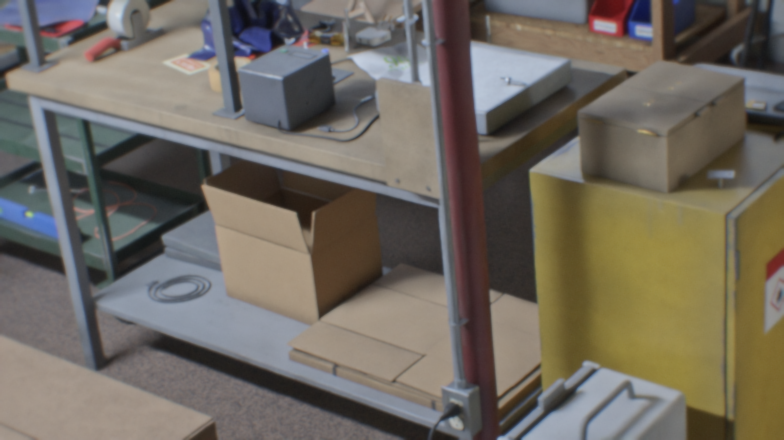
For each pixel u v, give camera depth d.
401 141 3.217
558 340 3.311
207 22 3.966
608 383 3.127
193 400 4.197
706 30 5.834
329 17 4.155
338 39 3.953
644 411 3.030
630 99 3.106
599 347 3.248
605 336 3.225
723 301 3.003
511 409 3.667
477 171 3.075
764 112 3.238
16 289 4.849
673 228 3.004
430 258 4.785
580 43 5.702
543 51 5.820
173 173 5.513
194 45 4.057
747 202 2.959
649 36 5.563
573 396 3.097
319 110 3.547
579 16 5.768
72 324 4.623
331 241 4.028
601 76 3.622
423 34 3.975
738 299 3.000
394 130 3.216
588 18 5.776
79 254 4.227
